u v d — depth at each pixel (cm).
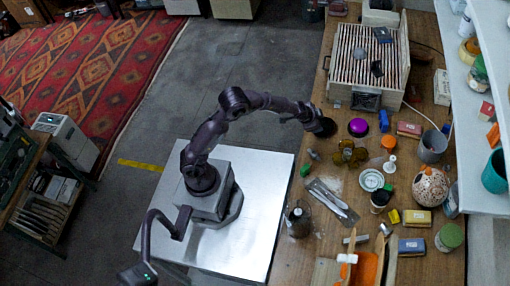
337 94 142.0
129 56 333.3
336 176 127.7
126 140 271.3
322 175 128.9
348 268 67.6
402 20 140.2
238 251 125.3
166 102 288.4
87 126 286.5
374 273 67.1
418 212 110.8
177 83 299.7
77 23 396.2
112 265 211.9
